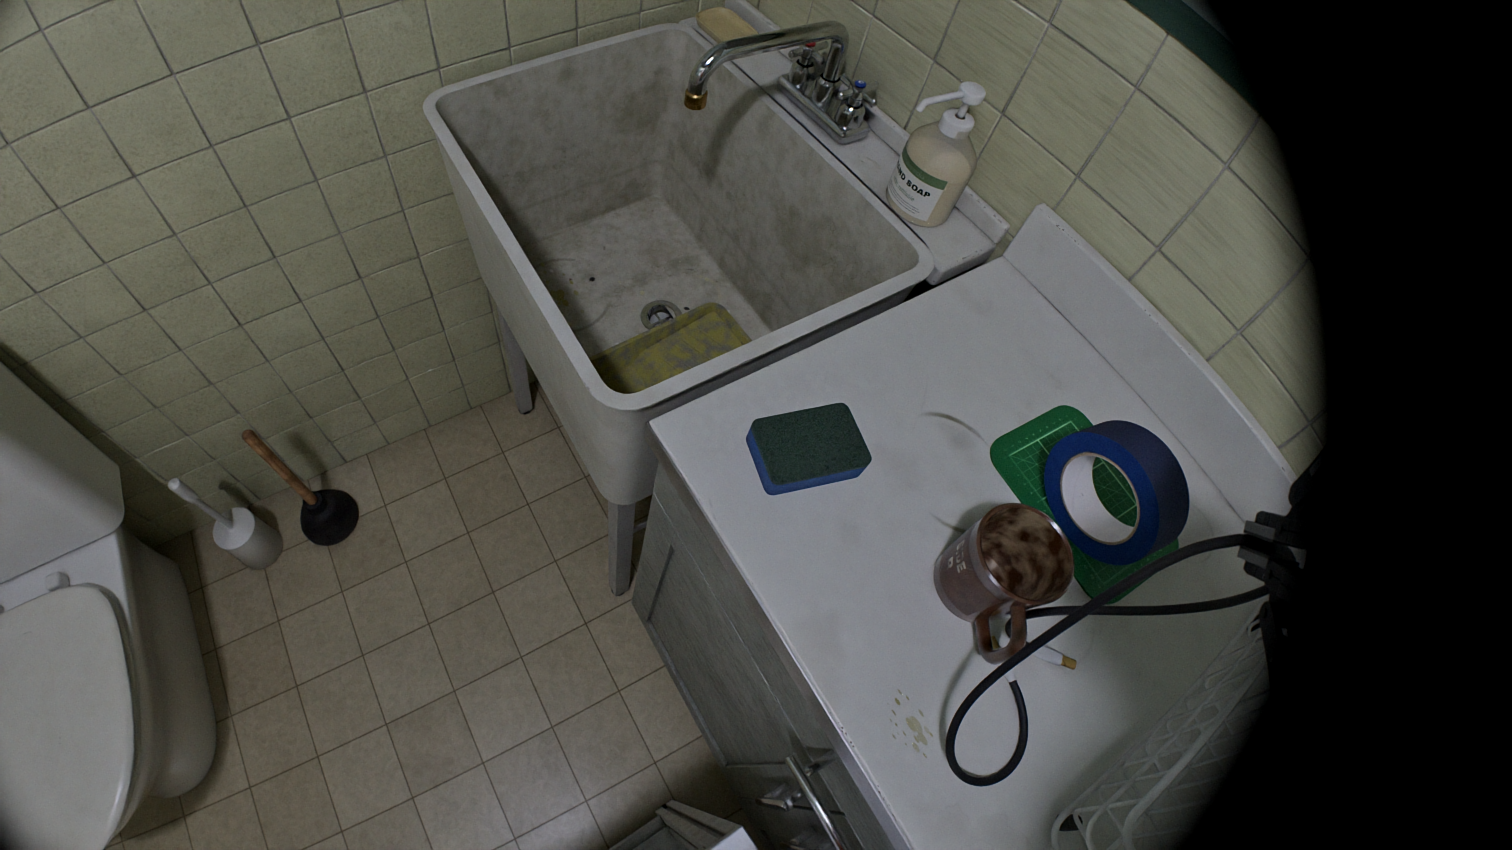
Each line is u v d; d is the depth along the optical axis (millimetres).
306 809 1179
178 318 1004
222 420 1237
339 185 963
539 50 940
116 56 671
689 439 605
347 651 1335
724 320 1025
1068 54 563
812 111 832
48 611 946
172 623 1261
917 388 631
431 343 1357
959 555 486
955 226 745
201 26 696
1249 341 504
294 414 1328
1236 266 493
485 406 1635
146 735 916
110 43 656
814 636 513
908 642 509
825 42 822
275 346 1156
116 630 943
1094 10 518
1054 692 483
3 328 850
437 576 1416
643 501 1500
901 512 566
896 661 501
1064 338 661
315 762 1223
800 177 861
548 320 678
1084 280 634
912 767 461
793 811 784
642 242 1172
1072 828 414
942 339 661
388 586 1405
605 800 1191
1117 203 583
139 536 1389
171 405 1140
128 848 1124
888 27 751
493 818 1176
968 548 472
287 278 1054
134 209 828
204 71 738
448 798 1194
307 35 767
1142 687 480
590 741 1246
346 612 1377
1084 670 490
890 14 737
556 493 1512
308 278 1073
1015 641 436
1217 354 541
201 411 1190
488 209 763
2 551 940
